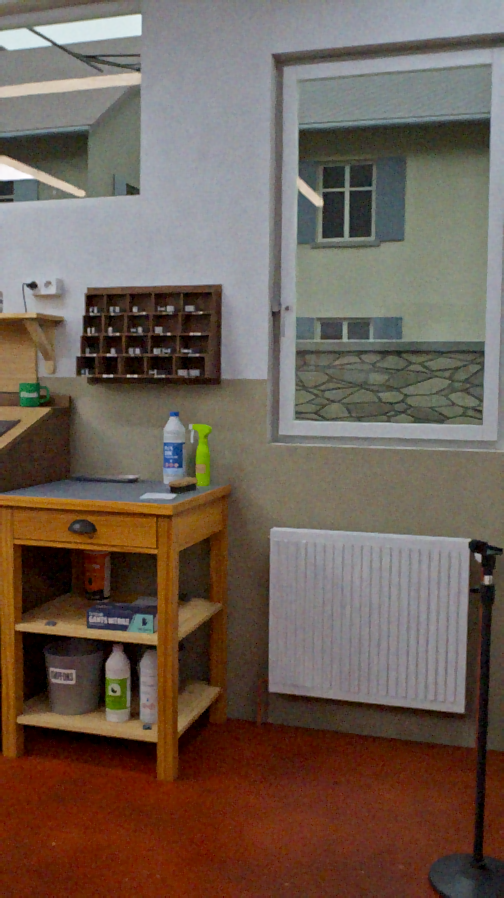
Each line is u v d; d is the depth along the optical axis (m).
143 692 2.923
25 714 2.988
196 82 3.214
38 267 3.448
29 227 3.447
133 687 3.266
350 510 3.158
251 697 3.315
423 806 2.655
